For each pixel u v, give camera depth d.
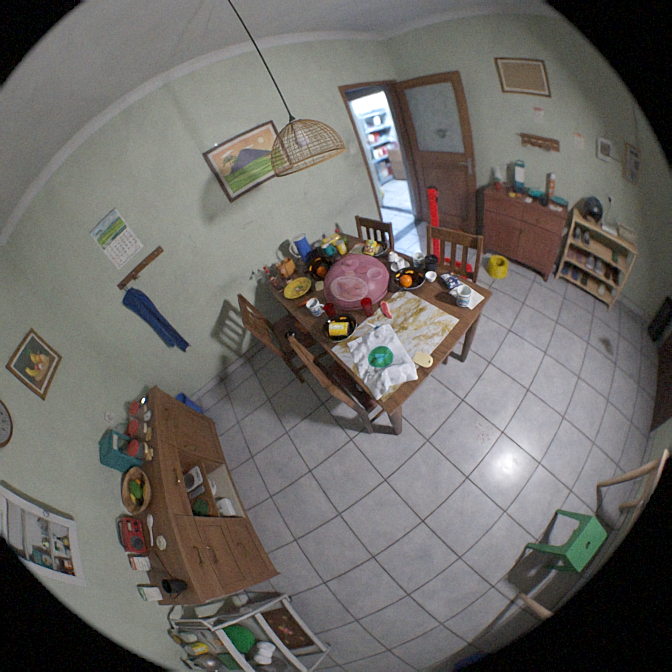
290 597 0.693
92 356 1.345
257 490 1.411
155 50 0.475
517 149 1.253
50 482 0.355
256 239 1.913
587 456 0.508
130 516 0.698
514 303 1.593
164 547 0.559
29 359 0.633
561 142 0.772
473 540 0.652
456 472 1.028
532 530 0.462
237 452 1.711
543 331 1.286
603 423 0.534
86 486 0.577
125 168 1.052
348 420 1.601
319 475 1.372
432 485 1.042
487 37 0.530
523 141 1.127
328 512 1.154
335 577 0.780
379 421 1.503
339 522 1.080
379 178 4.526
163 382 1.991
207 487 1.208
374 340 1.119
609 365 0.707
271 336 2.506
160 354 1.858
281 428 1.752
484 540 0.614
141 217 1.298
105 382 1.345
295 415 1.795
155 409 1.293
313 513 1.176
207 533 0.804
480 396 1.283
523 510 0.606
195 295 1.832
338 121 1.710
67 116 0.408
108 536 0.441
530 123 0.932
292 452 1.568
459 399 1.349
